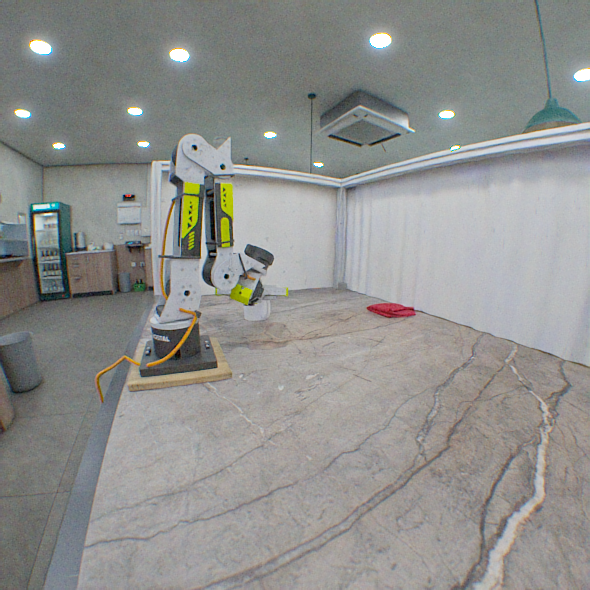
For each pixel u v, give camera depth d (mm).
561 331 471
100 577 108
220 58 1751
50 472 741
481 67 1490
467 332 682
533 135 432
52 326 2488
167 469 228
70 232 4090
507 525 147
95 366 1716
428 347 580
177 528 164
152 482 208
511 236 574
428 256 883
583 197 388
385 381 432
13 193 2741
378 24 1293
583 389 325
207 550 149
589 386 330
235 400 372
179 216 452
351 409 355
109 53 1409
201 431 297
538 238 507
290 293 1206
